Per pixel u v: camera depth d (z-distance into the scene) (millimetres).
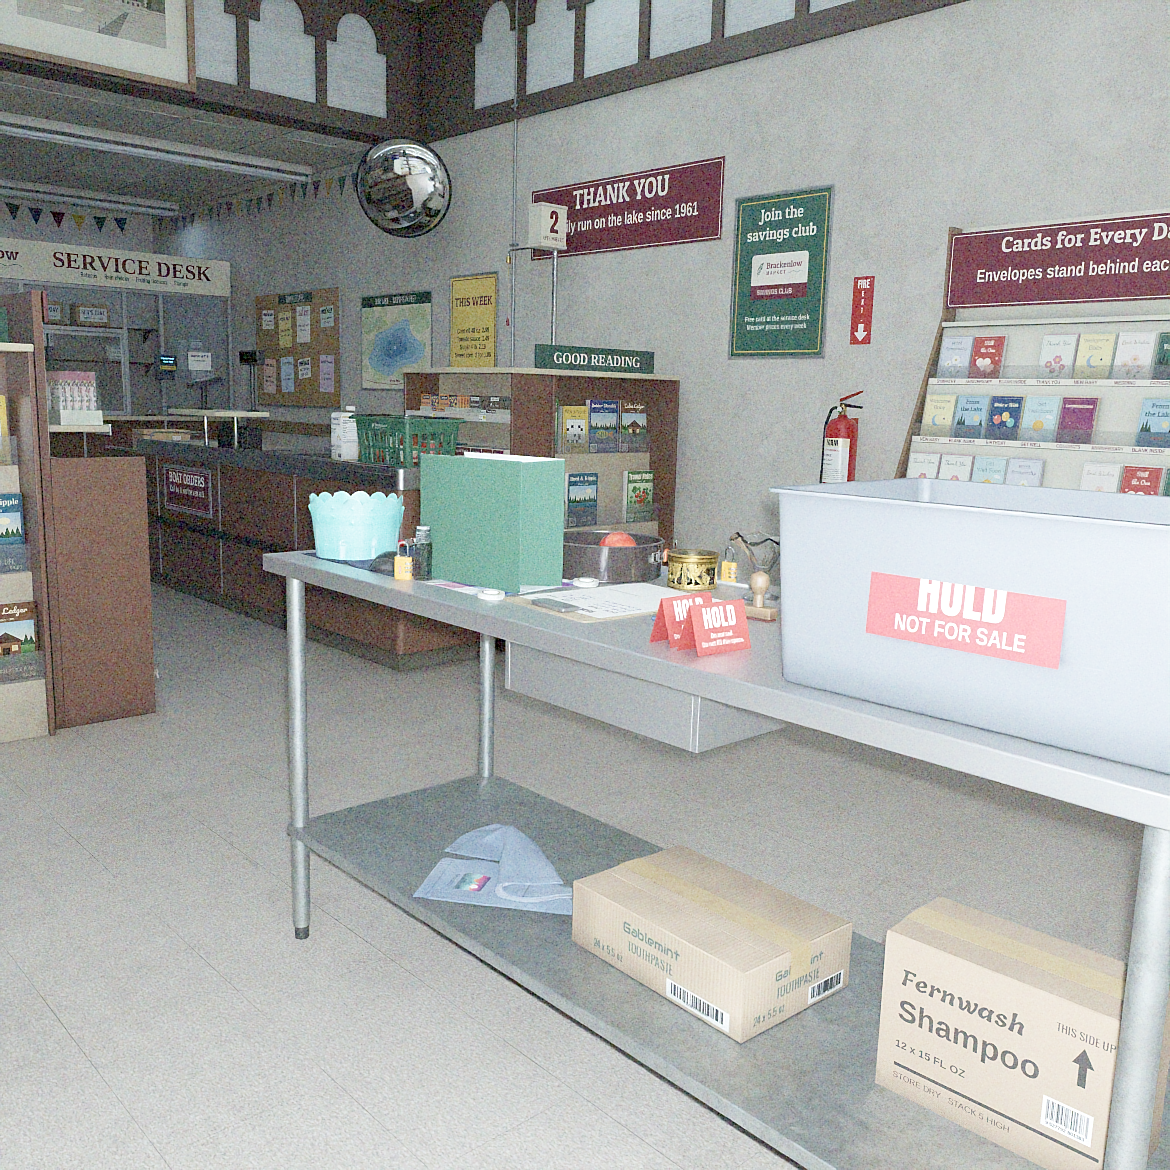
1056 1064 1343
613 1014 1683
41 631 3725
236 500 5669
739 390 5499
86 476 3780
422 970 2304
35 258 8443
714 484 5680
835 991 1759
